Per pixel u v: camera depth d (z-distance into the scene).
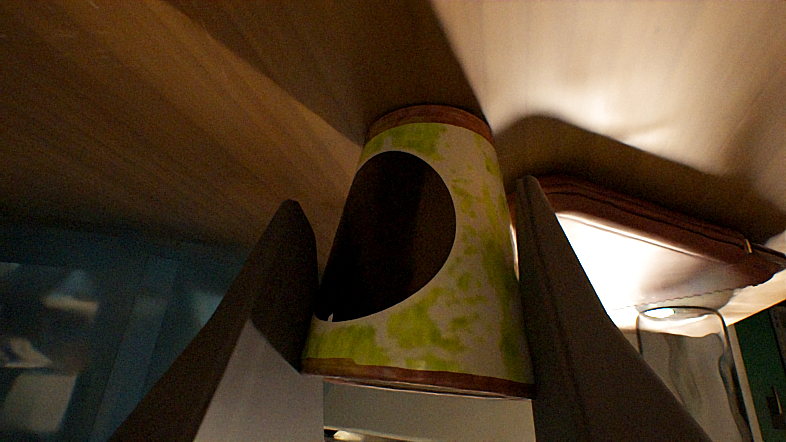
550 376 0.051
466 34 0.072
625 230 0.108
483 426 0.401
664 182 0.108
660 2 0.063
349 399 0.458
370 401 0.449
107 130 0.112
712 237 0.116
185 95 0.095
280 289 0.070
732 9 0.063
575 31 0.069
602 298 0.166
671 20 0.066
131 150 0.121
